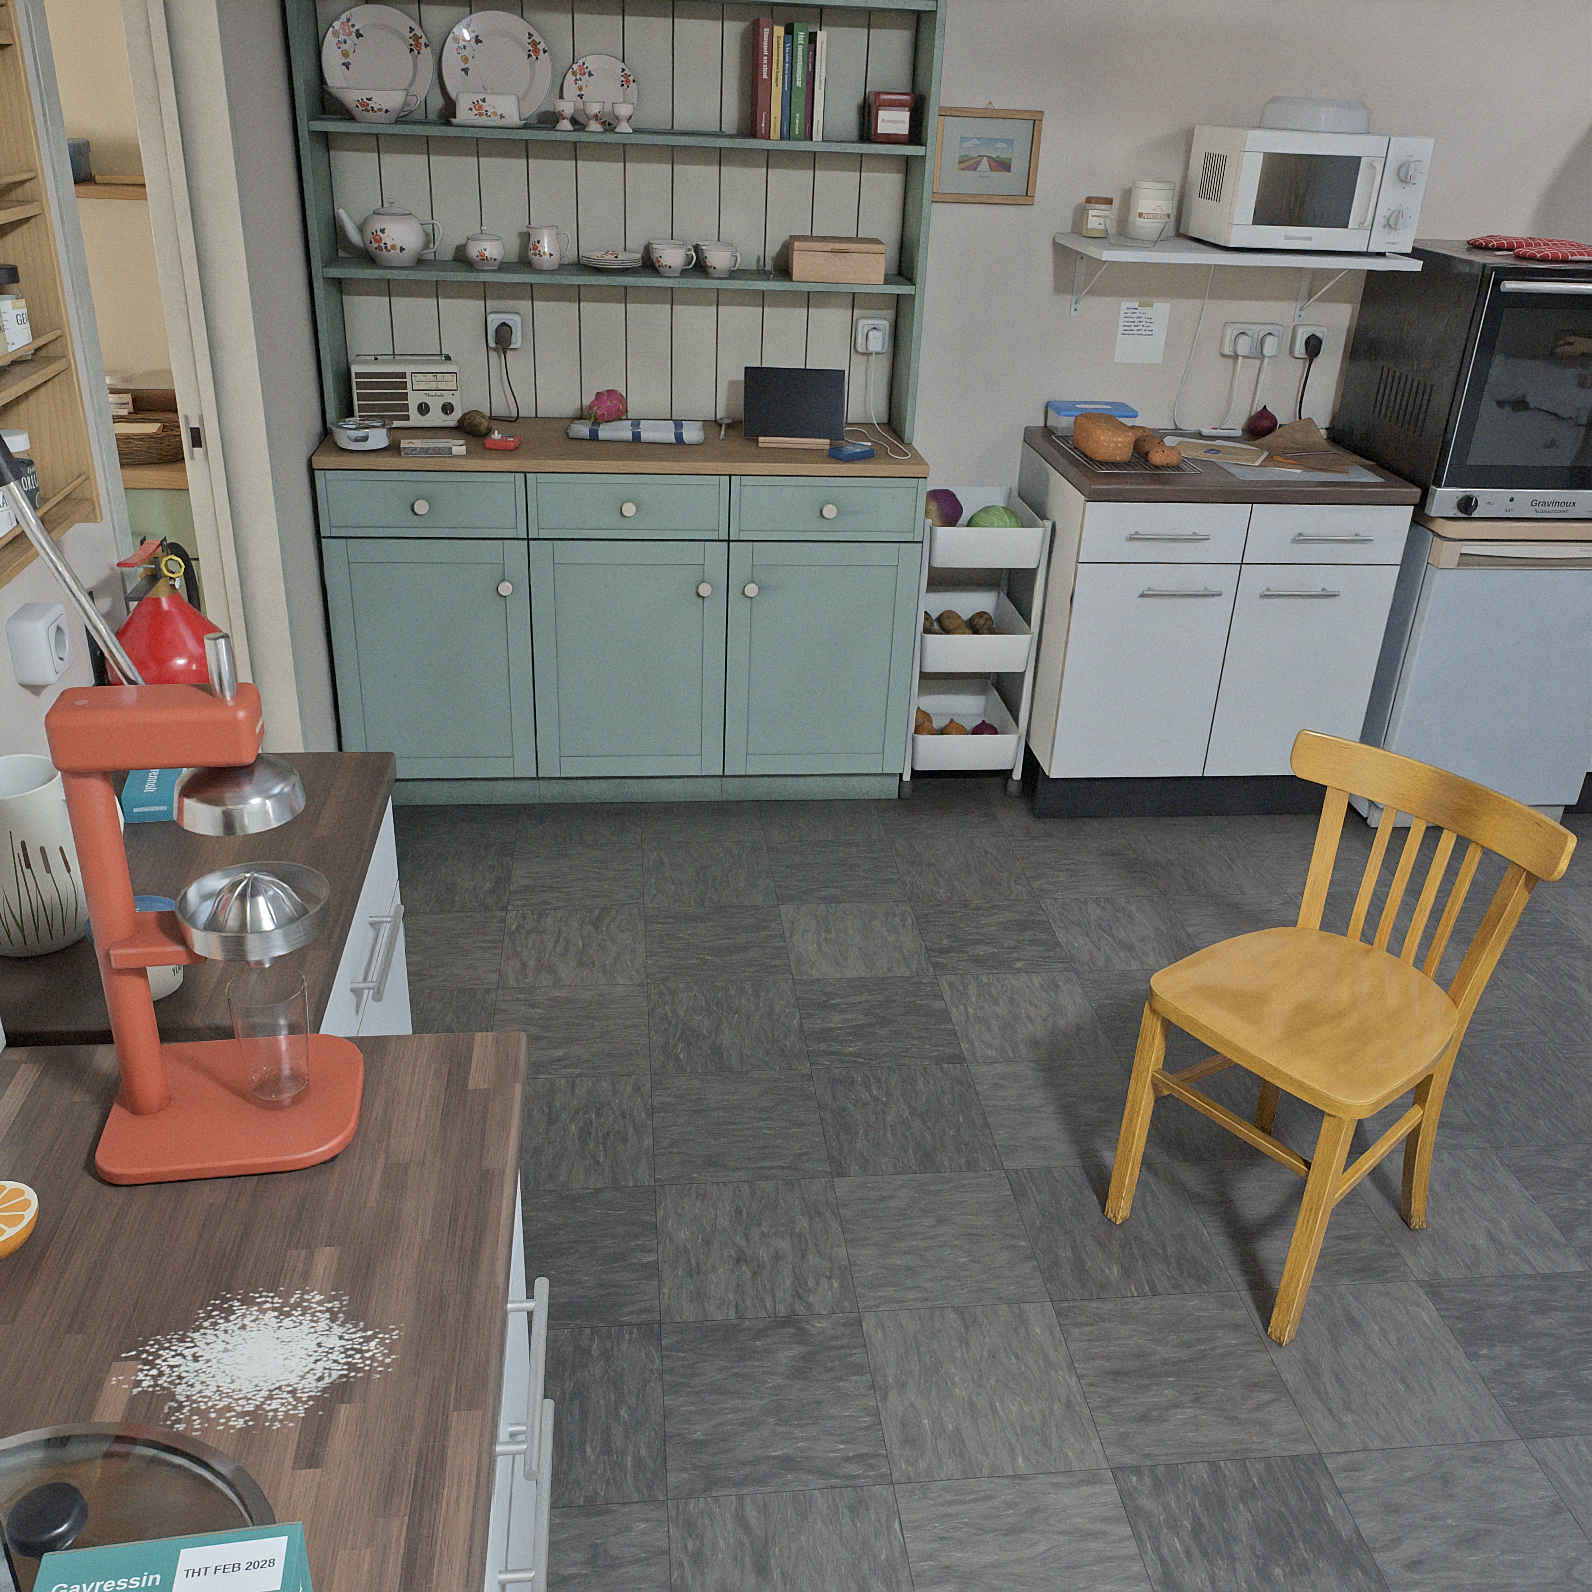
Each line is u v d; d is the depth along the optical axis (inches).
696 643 139.20
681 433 136.63
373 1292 41.99
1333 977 91.47
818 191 138.02
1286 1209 98.34
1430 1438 82.04
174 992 54.78
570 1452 78.80
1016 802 151.89
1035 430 148.95
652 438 136.59
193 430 112.50
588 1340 85.74
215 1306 41.28
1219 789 149.65
